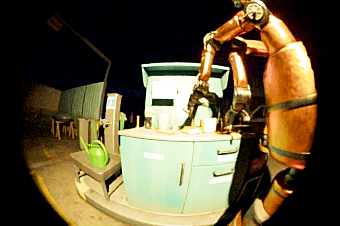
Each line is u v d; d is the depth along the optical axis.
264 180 0.522
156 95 0.847
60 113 1.730
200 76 0.437
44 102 1.938
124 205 0.456
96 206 0.351
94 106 2.487
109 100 1.045
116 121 1.050
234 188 0.366
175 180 0.442
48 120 2.209
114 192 0.597
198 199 0.394
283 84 0.098
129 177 0.474
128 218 0.321
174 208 0.398
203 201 0.384
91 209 0.297
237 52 0.295
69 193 0.310
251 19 0.109
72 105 2.698
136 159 0.489
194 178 0.430
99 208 0.346
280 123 0.114
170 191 0.431
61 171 0.543
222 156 0.429
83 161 0.637
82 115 2.531
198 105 0.955
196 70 0.985
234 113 0.374
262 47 0.215
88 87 2.662
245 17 0.125
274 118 0.143
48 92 2.170
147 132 0.591
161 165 0.467
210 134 0.548
